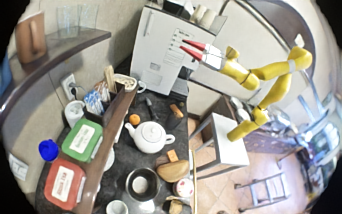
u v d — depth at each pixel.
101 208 0.253
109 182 0.338
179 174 0.386
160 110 0.725
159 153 0.517
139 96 0.739
